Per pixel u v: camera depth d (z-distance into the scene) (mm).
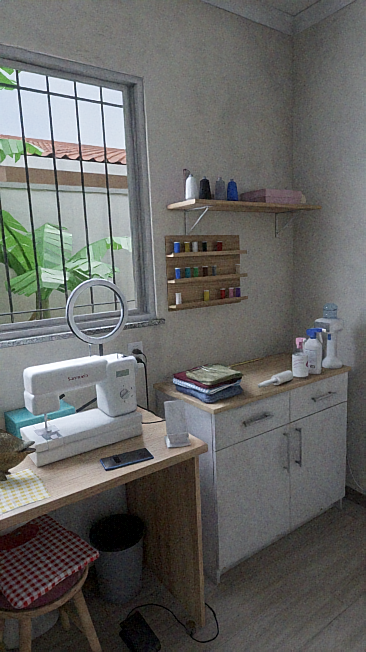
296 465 1972
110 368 1433
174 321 2023
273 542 2031
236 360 2291
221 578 1823
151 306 1954
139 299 1950
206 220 2067
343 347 2262
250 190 2212
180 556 1607
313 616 1614
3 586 1201
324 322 2040
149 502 1764
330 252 2250
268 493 1877
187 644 1520
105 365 1435
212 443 1673
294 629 1562
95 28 1649
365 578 1788
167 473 1605
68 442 1345
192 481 1466
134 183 1890
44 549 1346
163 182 1903
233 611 1652
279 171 2320
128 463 1290
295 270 2458
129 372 1475
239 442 1738
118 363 1450
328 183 2206
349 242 2152
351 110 2050
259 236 2287
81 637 1567
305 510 2054
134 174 1885
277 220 2342
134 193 1896
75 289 1628
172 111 1889
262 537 1887
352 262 2153
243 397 1736
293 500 1989
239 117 2115
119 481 1232
